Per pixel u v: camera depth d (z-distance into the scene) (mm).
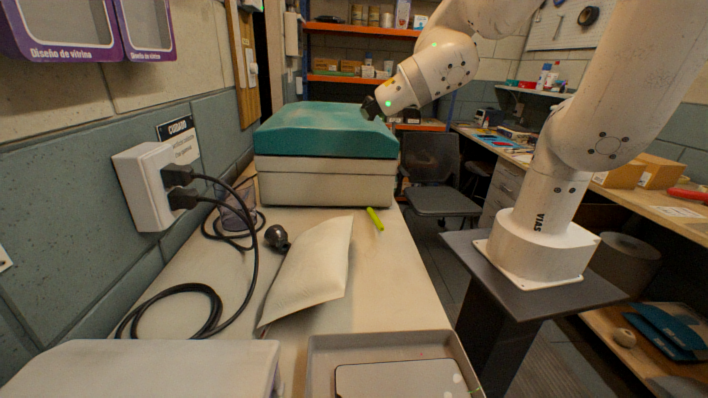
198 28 571
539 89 2220
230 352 241
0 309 240
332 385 309
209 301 407
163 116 460
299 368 327
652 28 229
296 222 617
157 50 372
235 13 717
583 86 274
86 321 321
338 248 405
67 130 298
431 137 2045
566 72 2092
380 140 608
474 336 552
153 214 390
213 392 210
